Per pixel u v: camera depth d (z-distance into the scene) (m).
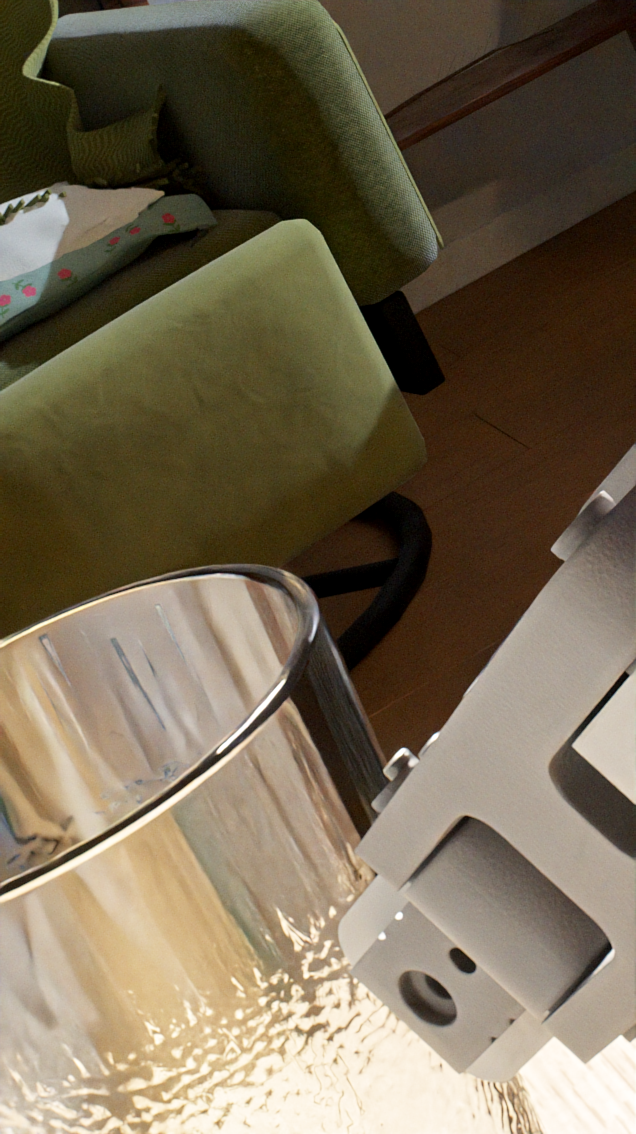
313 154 2.380
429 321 3.371
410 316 2.461
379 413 2.372
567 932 0.194
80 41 2.693
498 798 0.179
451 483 2.811
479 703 0.173
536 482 2.709
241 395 2.299
